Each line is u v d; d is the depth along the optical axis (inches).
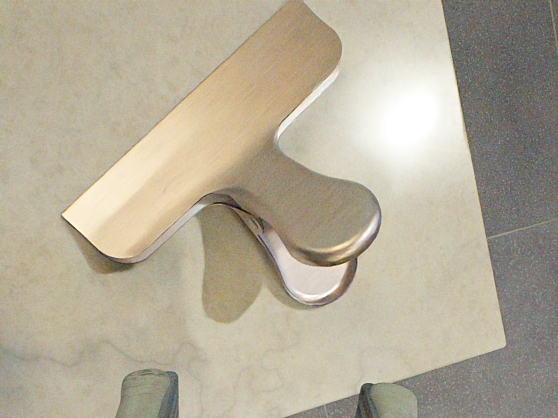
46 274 11.75
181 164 11.59
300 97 11.57
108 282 11.99
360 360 13.25
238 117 11.64
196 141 11.64
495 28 46.21
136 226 11.46
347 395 13.31
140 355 12.30
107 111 11.58
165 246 12.12
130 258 11.67
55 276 11.78
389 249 13.05
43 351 11.92
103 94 11.53
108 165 11.71
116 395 12.31
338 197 10.45
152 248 11.71
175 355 12.44
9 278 11.62
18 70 11.19
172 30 11.63
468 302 13.58
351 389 13.30
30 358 11.89
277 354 12.86
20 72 11.20
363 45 12.38
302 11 11.86
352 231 10.09
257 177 11.19
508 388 50.43
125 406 5.84
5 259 11.57
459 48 45.86
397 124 12.73
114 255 11.40
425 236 13.18
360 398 6.27
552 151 48.45
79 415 12.22
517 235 48.80
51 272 11.76
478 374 49.72
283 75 11.70
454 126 12.98
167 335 12.36
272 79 11.71
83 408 12.21
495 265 48.76
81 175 11.64
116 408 12.34
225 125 11.64
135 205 11.53
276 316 12.75
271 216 10.80
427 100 12.79
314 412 47.34
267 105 11.63
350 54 12.35
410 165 12.90
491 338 13.81
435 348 13.56
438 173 13.05
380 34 12.42
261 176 11.17
